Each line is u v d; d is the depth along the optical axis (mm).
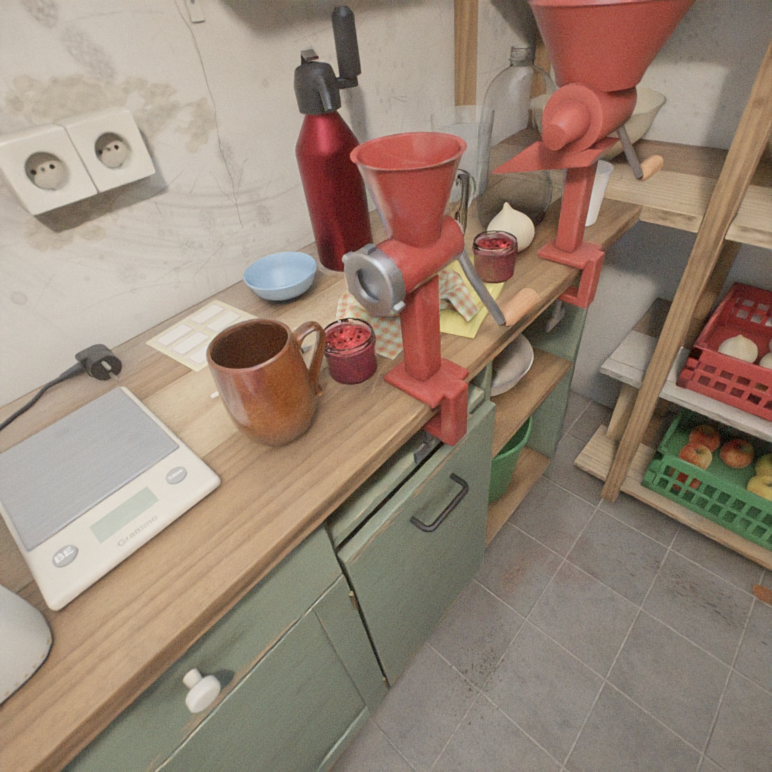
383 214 398
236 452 496
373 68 803
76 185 519
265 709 610
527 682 1056
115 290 635
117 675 346
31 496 449
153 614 377
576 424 1594
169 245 664
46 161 505
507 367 1092
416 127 937
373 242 828
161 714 439
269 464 480
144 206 619
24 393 602
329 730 832
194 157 641
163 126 597
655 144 1070
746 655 1058
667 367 997
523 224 711
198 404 556
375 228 870
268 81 676
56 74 501
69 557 399
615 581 1202
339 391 552
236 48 625
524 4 1034
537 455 1395
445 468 724
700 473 1133
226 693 510
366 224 724
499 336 603
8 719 331
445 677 1077
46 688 344
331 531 605
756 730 960
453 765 960
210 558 409
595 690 1034
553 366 1115
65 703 335
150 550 419
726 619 1115
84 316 619
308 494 449
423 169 349
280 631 544
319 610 597
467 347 592
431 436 627
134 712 409
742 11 883
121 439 495
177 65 582
